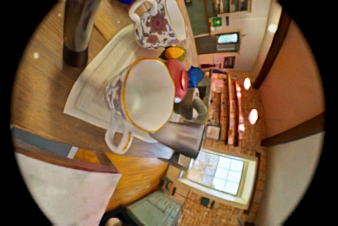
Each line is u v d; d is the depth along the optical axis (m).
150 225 0.699
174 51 0.195
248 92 2.328
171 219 0.913
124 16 0.095
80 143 0.086
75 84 0.072
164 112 0.129
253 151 1.548
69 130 0.072
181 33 0.134
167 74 0.104
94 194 0.112
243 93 2.407
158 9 0.071
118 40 0.105
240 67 2.750
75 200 0.074
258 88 2.125
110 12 0.073
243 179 1.518
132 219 0.707
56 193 0.050
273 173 0.908
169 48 0.193
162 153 0.318
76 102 0.077
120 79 0.058
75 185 0.083
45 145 0.180
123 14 0.091
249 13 1.004
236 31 1.679
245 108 2.166
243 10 1.004
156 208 1.115
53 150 0.212
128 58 0.134
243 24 1.368
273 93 1.354
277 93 1.199
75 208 0.069
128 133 0.073
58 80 0.053
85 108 0.089
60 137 0.062
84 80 0.081
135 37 0.123
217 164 2.094
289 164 0.612
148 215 0.887
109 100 0.075
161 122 0.114
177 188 1.911
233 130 2.086
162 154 0.320
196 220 1.267
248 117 2.001
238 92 2.400
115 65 0.116
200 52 3.054
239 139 1.789
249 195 1.059
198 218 1.284
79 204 0.078
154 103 0.144
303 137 0.462
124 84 0.053
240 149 1.756
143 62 0.073
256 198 0.961
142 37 0.115
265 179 1.062
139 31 0.106
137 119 0.129
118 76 0.064
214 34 2.131
